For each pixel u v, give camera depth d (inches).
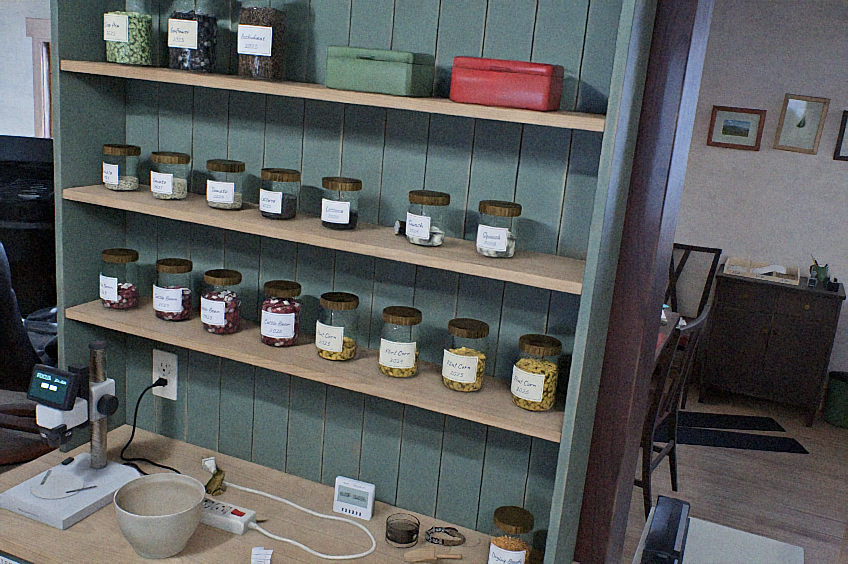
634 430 67.18
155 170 73.53
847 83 186.59
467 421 66.17
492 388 62.08
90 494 65.47
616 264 58.91
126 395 80.15
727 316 191.79
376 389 60.50
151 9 70.39
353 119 64.97
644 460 139.22
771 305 187.57
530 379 57.40
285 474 74.21
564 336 61.62
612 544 67.18
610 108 50.00
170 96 71.36
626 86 50.36
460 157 62.10
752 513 148.83
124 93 73.09
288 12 65.39
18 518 63.92
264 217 64.60
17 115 286.12
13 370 137.18
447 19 60.45
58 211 69.11
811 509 152.32
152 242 75.24
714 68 196.71
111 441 77.36
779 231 198.02
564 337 61.63
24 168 203.92
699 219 204.62
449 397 59.64
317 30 64.70
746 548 82.73
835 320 182.98
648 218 59.27
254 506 68.56
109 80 71.24
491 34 59.39
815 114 189.47
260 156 68.97
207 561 60.70
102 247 73.95
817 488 160.78
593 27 56.55
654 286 62.02
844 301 195.44
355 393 69.82
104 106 71.24
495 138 60.76
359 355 66.43
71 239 70.50
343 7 63.47
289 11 65.34
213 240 72.53
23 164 204.37
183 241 73.84
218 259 72.71
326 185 61.07
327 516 67.60
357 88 57.71
